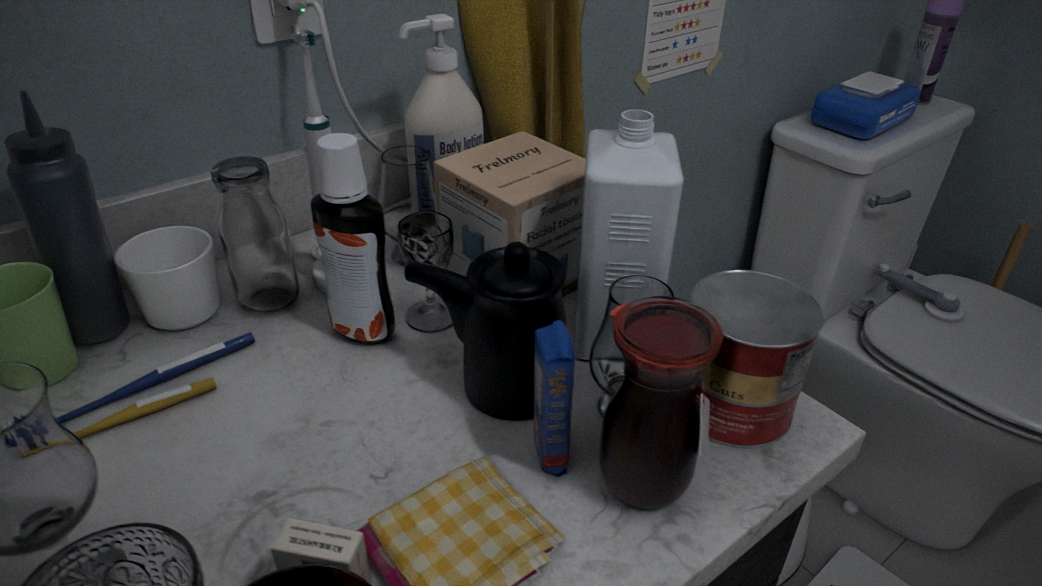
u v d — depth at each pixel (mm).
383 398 586
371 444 545
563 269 539
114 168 665
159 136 677
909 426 1328
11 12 566
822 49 1332
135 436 548
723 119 1236
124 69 633
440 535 465
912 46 1552
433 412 574
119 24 615
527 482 518
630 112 552
